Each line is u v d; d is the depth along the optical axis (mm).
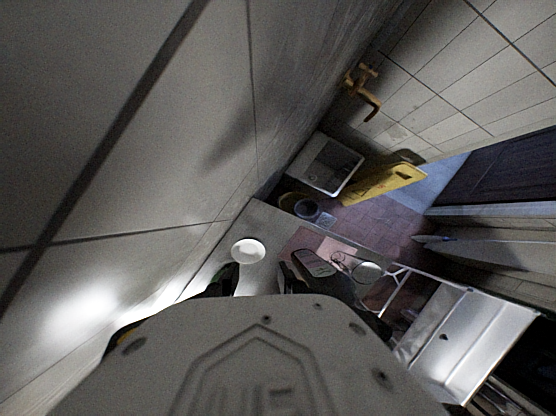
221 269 364
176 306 56
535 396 1839
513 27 334
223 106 69
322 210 1296
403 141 731
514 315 728
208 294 80
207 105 60
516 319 718
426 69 455
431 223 1452
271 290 399
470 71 423
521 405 853
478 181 1189
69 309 67
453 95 488
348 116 723
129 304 125
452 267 1489
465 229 1276
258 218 365
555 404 1797
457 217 1203
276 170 460
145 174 56
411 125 639
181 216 104
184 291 371
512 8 314
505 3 312
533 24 321
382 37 297
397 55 452
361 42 295
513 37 345
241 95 75
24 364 65
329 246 396
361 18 179
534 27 324
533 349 1939
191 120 58
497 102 461
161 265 131
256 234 371
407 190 1365
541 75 380
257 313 52
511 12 318
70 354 93
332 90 387
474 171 1259
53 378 94
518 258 947
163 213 82
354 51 291
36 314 54
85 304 74
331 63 194
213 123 70
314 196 1133
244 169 161
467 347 788
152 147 51
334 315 53
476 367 744
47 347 71
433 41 398
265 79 85
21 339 55
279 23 66
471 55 395
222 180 127
